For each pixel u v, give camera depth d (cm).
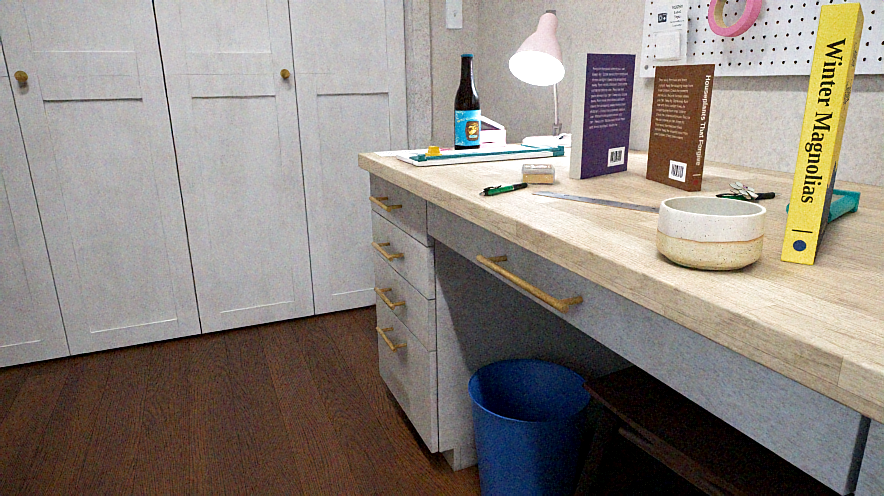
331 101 221.2
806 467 48.0
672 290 55.4
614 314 68.7
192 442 158.5
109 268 205.6
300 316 237.6
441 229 116.4
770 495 70.9
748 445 81.2
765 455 79.0
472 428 143.5
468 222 103.9
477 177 116.8
